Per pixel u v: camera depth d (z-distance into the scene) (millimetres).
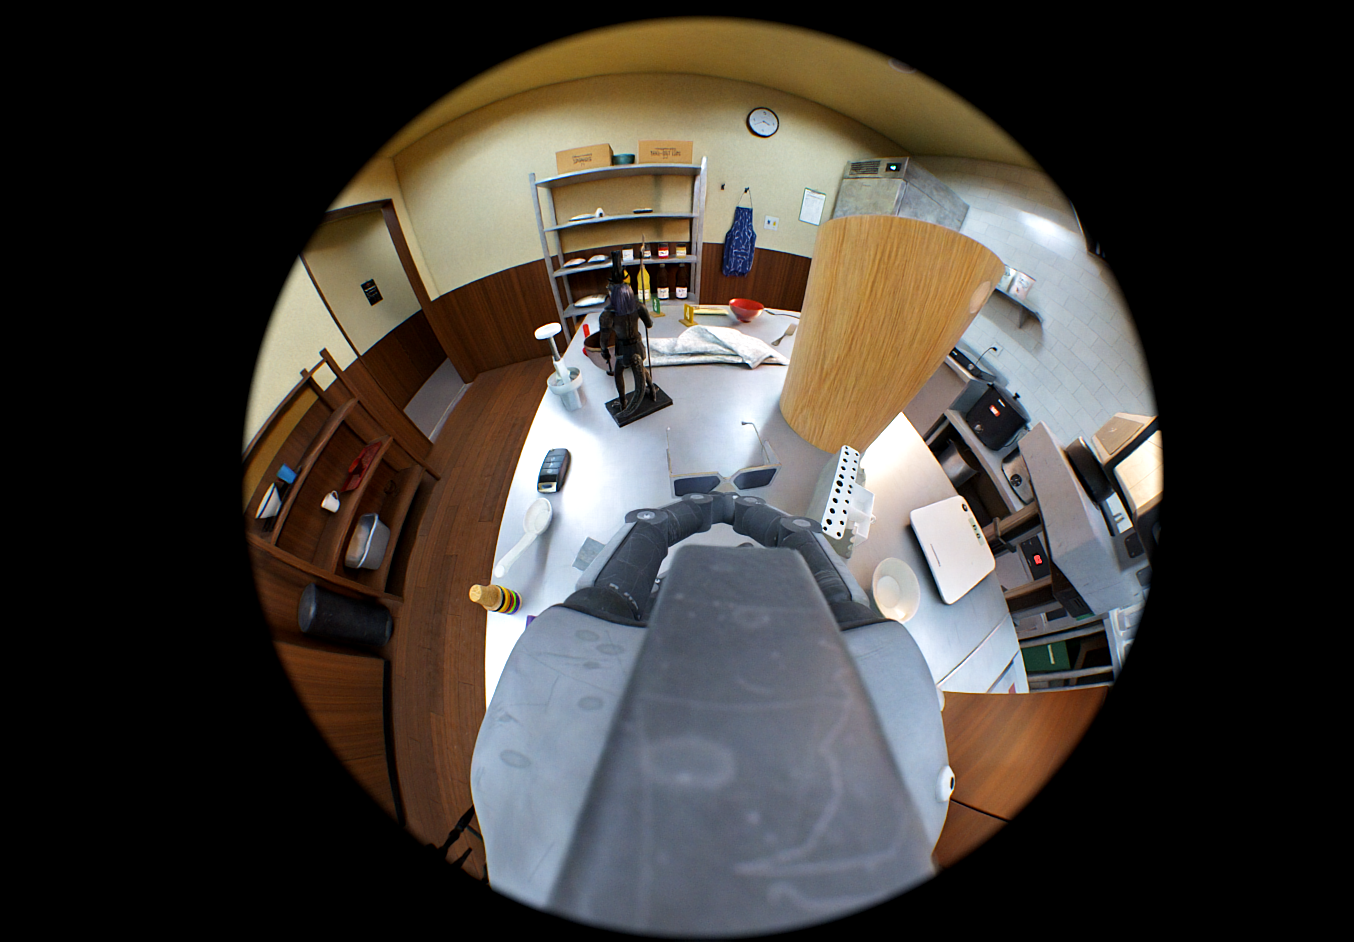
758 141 822
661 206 1253
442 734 428
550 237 1245
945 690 175
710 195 1216
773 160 954
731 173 1062
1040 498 210
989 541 455
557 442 384
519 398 1749
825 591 52
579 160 693
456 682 615
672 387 480
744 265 1730
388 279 986
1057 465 181
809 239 1547
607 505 324
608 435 397
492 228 986
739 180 1113
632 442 391
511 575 254
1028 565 565
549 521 290
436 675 596
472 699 594
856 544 294
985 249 83
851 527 260
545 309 1759
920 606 252
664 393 449
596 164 749
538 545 282
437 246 855
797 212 1336
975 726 79
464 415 1630
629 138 737
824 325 266
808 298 279
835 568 60
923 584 270
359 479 612
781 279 1901
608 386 476
